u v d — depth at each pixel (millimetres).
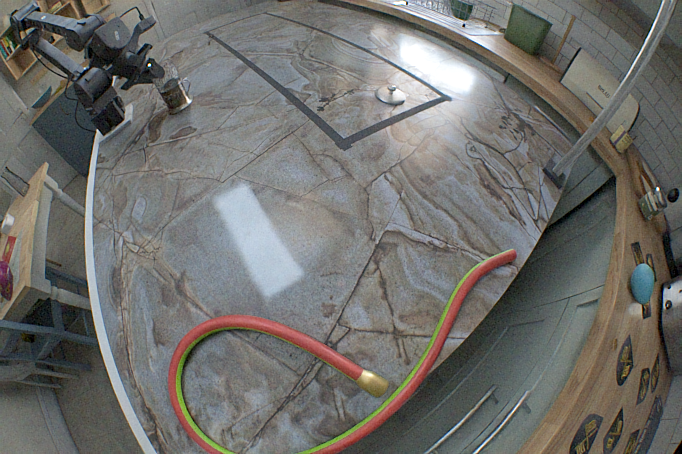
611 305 167
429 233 304
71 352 848
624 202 252
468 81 503
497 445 192
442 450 272
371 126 403
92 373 811
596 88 365
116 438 622
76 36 180
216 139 407
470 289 264
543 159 371
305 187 345
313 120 415
